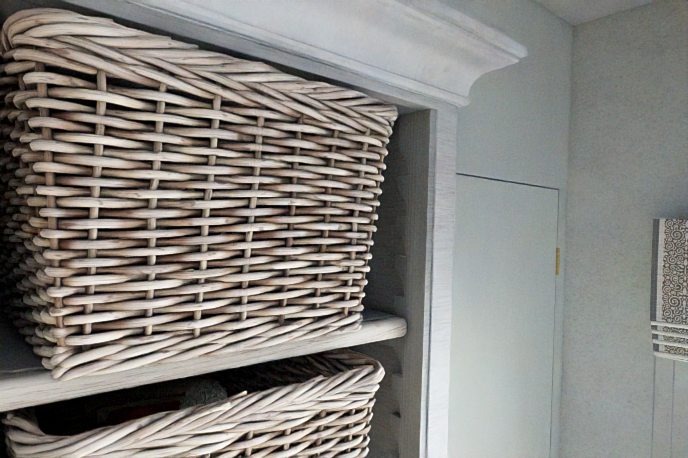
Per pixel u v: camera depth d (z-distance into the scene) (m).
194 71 0.377
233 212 0.420
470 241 0.906
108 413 0.589
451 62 0.617
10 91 0.391
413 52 0.574
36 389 0.368
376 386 0.561
